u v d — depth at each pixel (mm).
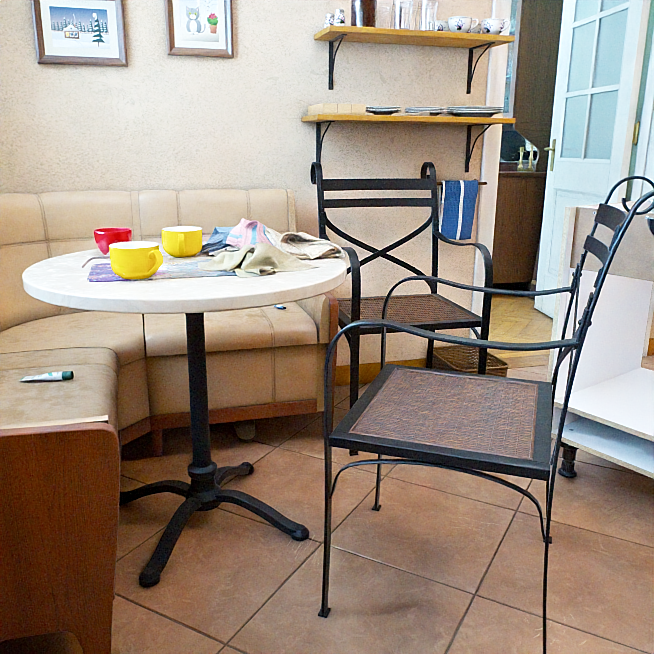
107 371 1726
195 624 1435
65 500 1180
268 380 2202
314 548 1709
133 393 2040
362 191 2675
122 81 2320
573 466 2088
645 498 1964
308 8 2429
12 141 2273
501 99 2722
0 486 1141
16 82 2230
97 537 1217
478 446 1301
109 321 2157
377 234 2743
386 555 1682
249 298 1309
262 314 2282
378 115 2363
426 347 2953
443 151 2727
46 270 1532
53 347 1893
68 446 1156
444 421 1425
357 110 2349
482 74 2686
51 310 2271
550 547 1720
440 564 1647
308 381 2241
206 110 2424
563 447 2072
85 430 1157
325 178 2617
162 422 2129
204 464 1768
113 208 2319
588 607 1496
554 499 1955
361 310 2374
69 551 1209
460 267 2893
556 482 2054
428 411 1477
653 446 1945
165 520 1831
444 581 1583
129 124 2363
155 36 2311
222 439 2338
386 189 2561
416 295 2601
